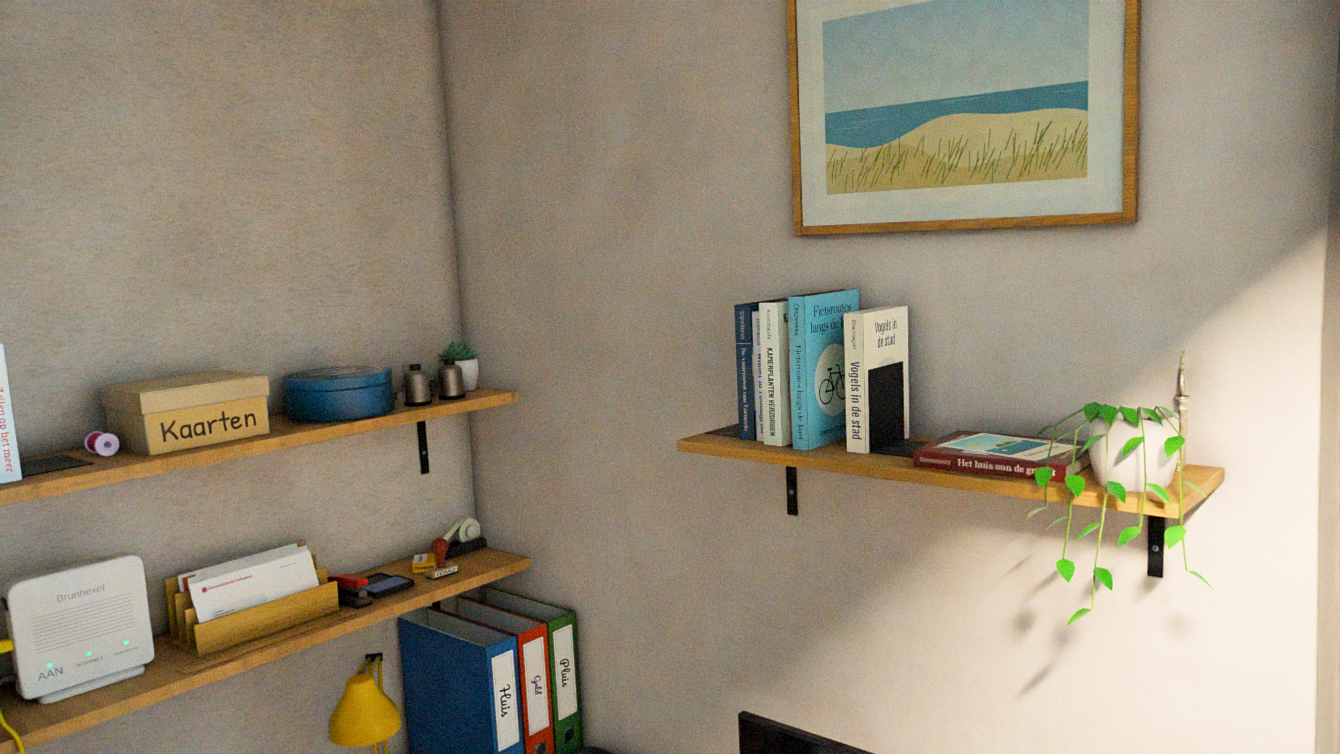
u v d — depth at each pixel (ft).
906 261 5.154
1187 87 4.232
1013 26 4.615
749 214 5.730
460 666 6.750
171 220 5.935
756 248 5.732
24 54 5.333
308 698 6.767
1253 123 4.098
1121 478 4.037
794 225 5.484
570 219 6.641
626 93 6.188
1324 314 3.864
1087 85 4.447
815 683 5.883
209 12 6.029
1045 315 4.740
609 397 6.635
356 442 6.924
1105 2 4.354
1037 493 4.196
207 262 6.105
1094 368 4.630
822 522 5.699
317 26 6.541
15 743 4.804
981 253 4.897
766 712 6.149
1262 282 4.154
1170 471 4.028
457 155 7.279
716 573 6.252
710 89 5.785
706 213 5.923
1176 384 4.417
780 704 6.071
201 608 5.737
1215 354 4.302
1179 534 3.799
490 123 7.009
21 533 5.451
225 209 6.167
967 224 4.863
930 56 4.885
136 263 5.805
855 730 5.749
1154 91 4.314
